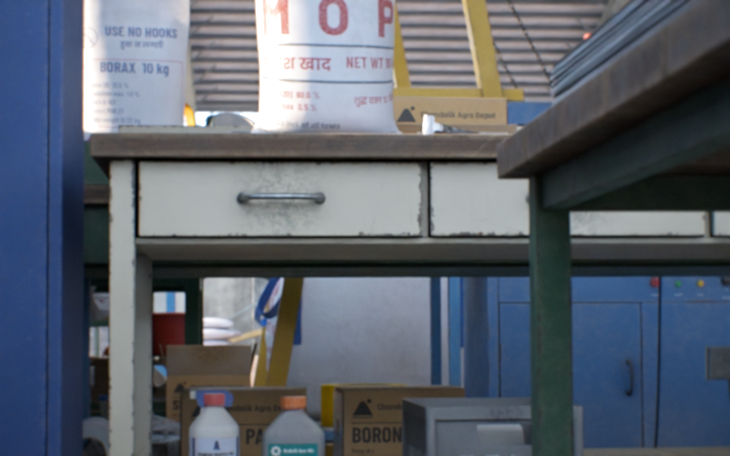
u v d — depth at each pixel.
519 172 1.701
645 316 5.540
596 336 5.521
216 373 5.580
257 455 3.739
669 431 5.523
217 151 2.576
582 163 1.515
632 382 5.477
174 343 7.405
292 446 2.744
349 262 3.525
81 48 3.156
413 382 7.086
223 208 2.600
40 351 2.768
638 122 1.308
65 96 2.847
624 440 5.507
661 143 1.238
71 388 2.949
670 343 5.542
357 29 2.718
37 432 2.759
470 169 2.639
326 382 7.070
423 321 7.108
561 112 1.431
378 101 2.729
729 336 5.561
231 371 5.585
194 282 6.191
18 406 2.759
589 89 1.320
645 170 1.308
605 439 5.502
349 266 3.548
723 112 1.083
